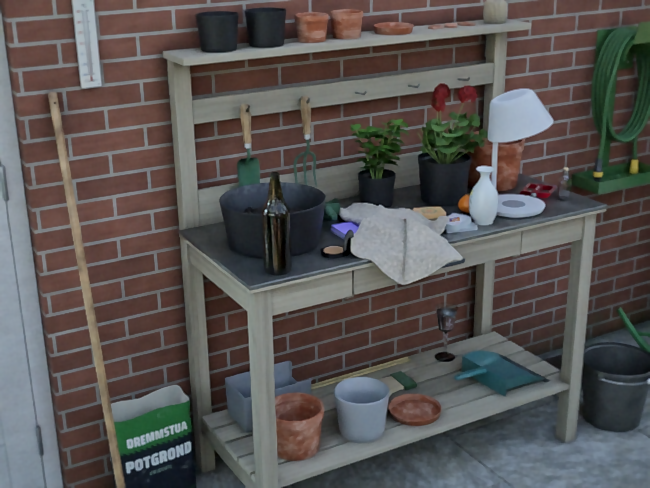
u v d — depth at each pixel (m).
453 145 2.887
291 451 2.762
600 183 3.524
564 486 3.023
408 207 2.969
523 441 3.269
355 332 3.342
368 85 2.984
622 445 3.238
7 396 2.821
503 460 3.163
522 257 3.643
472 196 2.789
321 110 2.998
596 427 3.348
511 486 3.031
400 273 2.585
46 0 2.481
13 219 2.670
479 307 3.543
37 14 2.481
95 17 2.558
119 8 2.583
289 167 3.003
